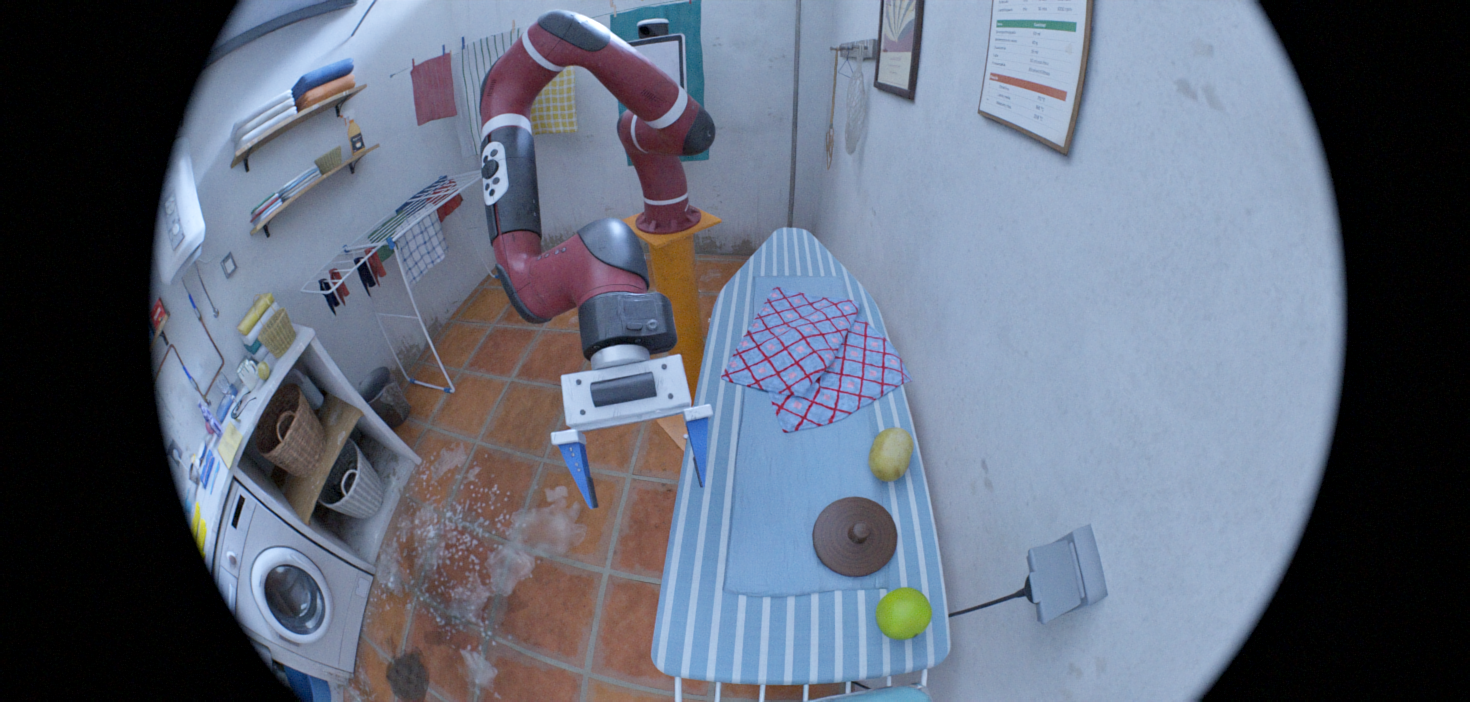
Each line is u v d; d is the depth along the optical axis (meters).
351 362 1.201
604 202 2.425
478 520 1.086
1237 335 0.082
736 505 0.461
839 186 1.637
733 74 1.845
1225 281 0.095
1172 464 0.130
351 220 1.148
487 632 0.729
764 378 0.633
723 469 0.506
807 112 1.970
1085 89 0.221
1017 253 0.395
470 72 1.236
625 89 0.544
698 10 1.345
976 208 0.497
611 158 2.211
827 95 1.889
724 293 0.838
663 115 0.641
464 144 1.769
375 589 0.652
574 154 2.188
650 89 0.572
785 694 0.702
